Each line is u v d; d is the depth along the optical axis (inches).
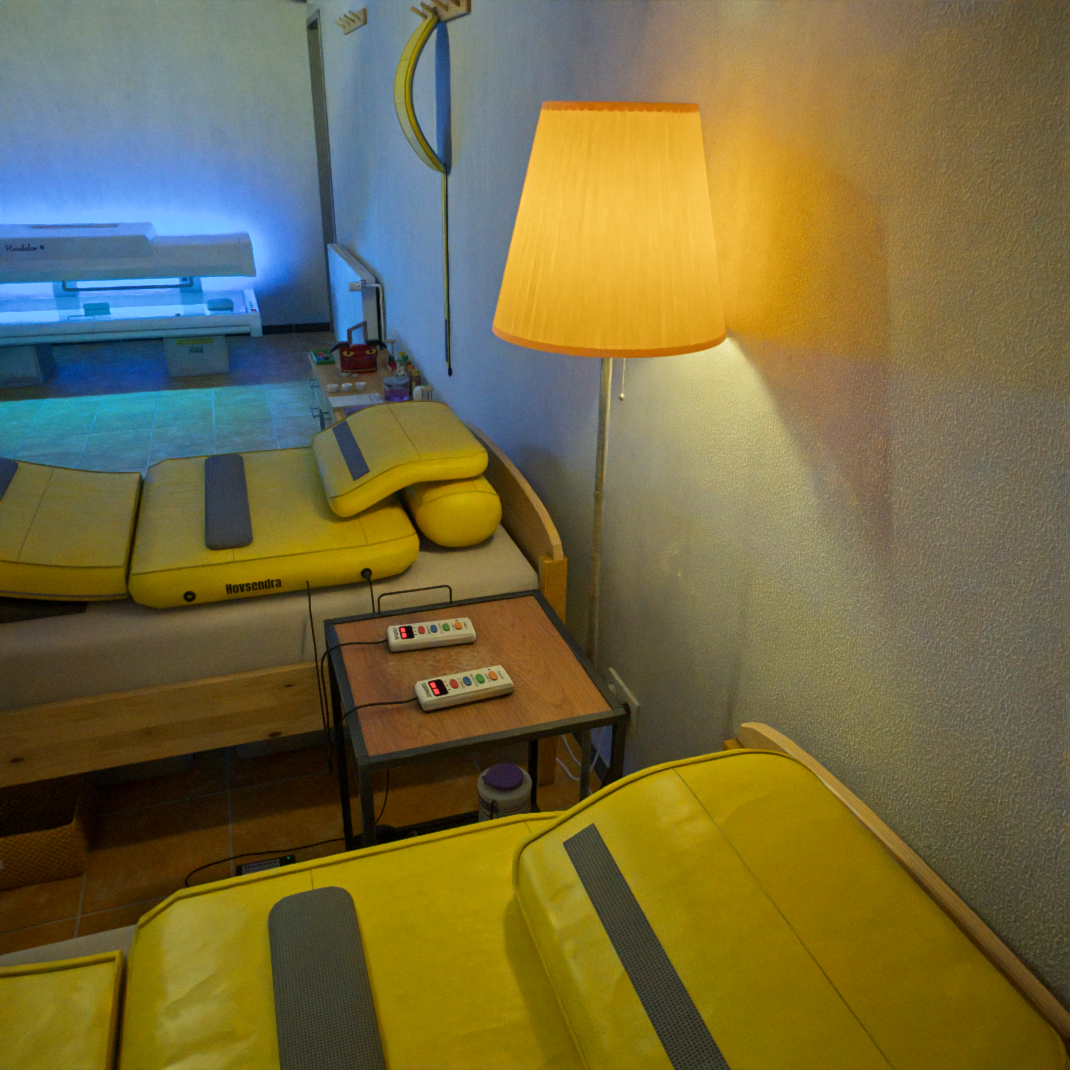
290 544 78.01
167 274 210.50
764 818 40.00
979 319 38.45
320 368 170.22
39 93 232.42
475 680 57.98
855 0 43.23
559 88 79.96
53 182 241.37
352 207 207.45
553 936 37.59
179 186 251.20
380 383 161.30
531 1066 35.17
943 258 39.95
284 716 77.79
